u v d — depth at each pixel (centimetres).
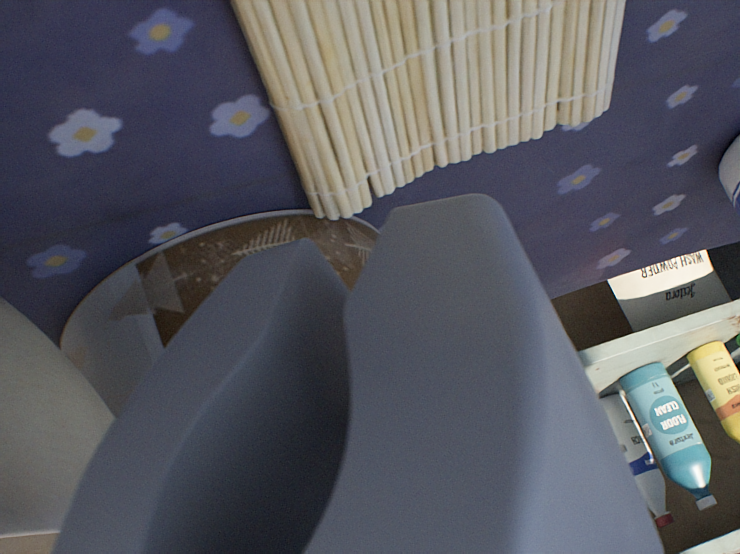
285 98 29.7
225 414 14.1
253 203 35.8
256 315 15.0
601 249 52.2
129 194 32.5
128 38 26.2
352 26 27.8
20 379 24.8
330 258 36.8
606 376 173.3
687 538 188.9
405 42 29.7
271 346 14.7
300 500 15.7
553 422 11.4
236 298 15.7
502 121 35.1
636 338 164.8
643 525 15.6
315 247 16.7
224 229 35.9
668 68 37.9
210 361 14.6
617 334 203.5
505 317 12.3
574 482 11.8
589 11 31.1
